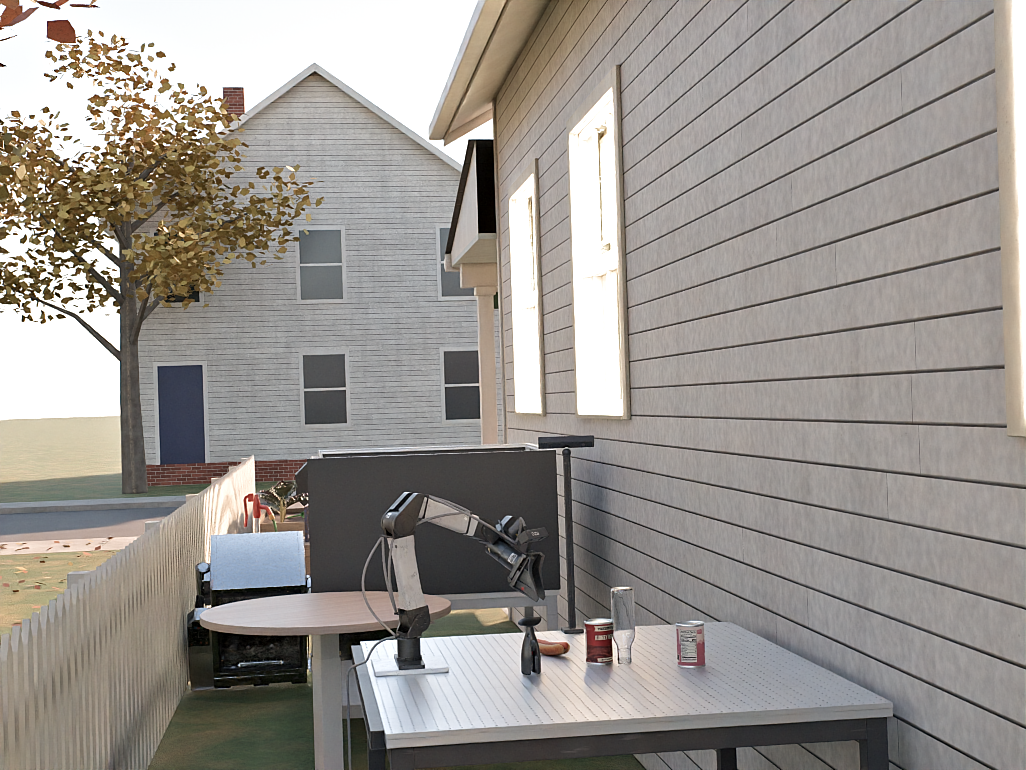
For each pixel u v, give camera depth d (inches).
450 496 263.57
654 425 232.56
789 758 169.76
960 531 122.37
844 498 149.09
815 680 142.86
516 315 389.77
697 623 152.74
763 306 174.00
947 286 123.37
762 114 172.23
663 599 230.18
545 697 138.60
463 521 158.32
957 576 123.24
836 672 153.15
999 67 111.23
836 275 149.39
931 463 127.68
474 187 426.54
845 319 147.23
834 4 147.84
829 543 153.93
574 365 298.48
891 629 137.92
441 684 146.62
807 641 162.00
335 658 234.09
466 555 263.70
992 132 114.53
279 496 505.36
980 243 117.09
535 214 344.74
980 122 116.52
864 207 141.30
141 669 248.05
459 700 138.50
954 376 122.55
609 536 272.03
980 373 117.76
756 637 168.92
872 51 138.25
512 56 362.72
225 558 325.37
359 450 308.59
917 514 131.02
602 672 150.26
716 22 190.48
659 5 220.96
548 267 333.48
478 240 424.37
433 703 137.52
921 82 127.45
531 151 353.87
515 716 130.73
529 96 354.37
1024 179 108.63
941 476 125.72
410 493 157.32
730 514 190.83
